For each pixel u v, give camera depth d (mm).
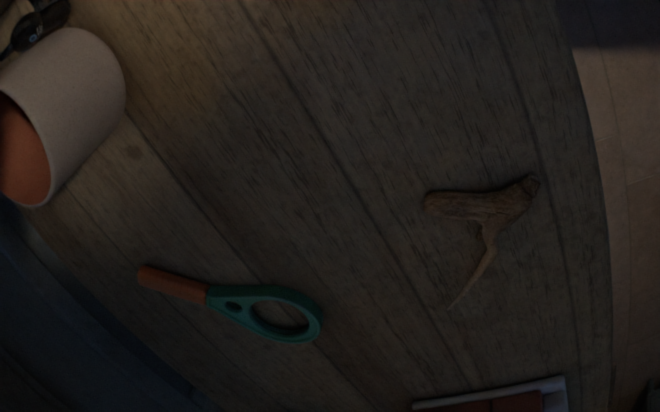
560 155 224
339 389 420
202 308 374
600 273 269
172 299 375
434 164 244
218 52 224
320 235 293
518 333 322
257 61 224
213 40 220
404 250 287
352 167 255
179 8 211
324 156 254
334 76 222
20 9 217
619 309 1395
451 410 378
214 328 391
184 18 214
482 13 187
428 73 212
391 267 299
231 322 378
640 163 1033
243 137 256
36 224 356
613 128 996
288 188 273
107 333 432
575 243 258
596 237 252
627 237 1195
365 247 292
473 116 221
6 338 319
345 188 265
